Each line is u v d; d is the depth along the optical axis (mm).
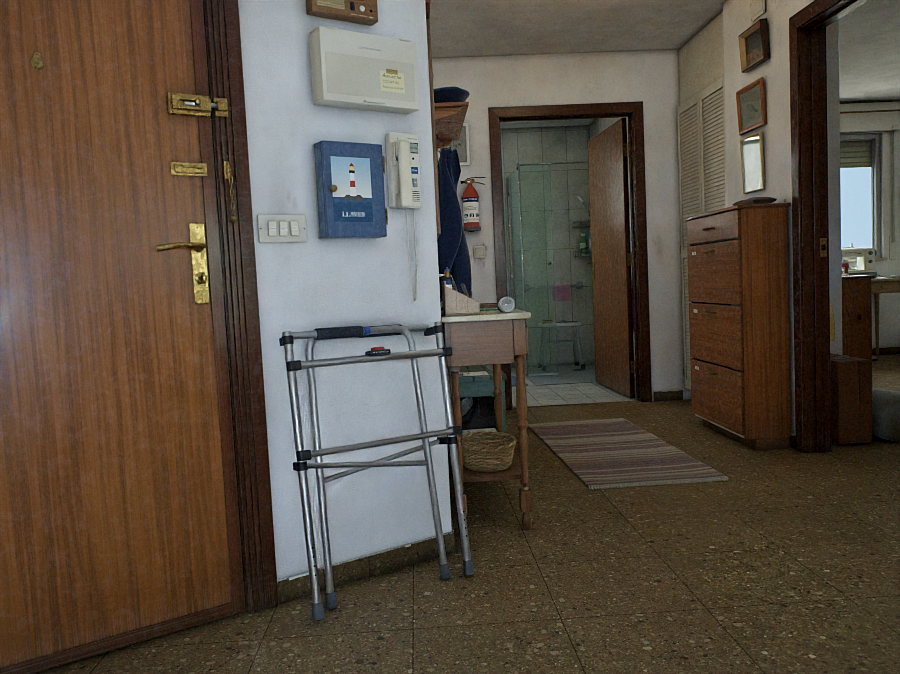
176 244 1964
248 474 2144
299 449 2093
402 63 2321
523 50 5061
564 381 6604
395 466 2436
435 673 1779
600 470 3530
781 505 2899
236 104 2084
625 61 5199
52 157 1851
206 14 2050
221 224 2086
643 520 2803
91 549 1929
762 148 3948
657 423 4582
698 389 4345
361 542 2374
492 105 5178
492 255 5249
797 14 3529
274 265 2182
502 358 2700
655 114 5234
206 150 2058
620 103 5204
